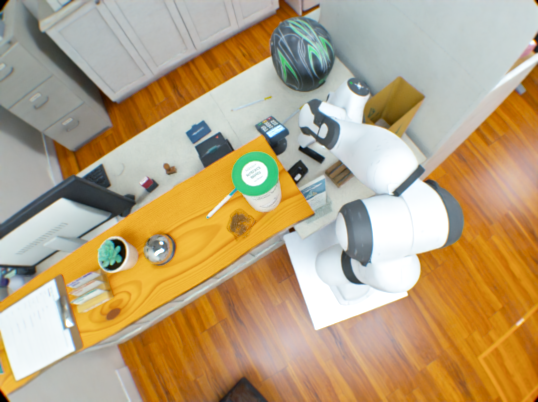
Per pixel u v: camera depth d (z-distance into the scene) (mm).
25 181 1727
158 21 1859
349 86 737
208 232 764
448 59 779
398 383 1497
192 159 1219
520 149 1796
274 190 642
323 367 1572
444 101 889
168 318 1753
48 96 1687
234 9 2090
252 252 1563
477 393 1415
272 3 2217
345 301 1062
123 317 723
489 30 607
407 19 830
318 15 1174
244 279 1771
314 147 1168
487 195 1738
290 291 1718
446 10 686
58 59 1799
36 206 743
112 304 737
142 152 1260
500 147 1819
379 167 467
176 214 791
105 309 735
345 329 1619
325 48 1054
